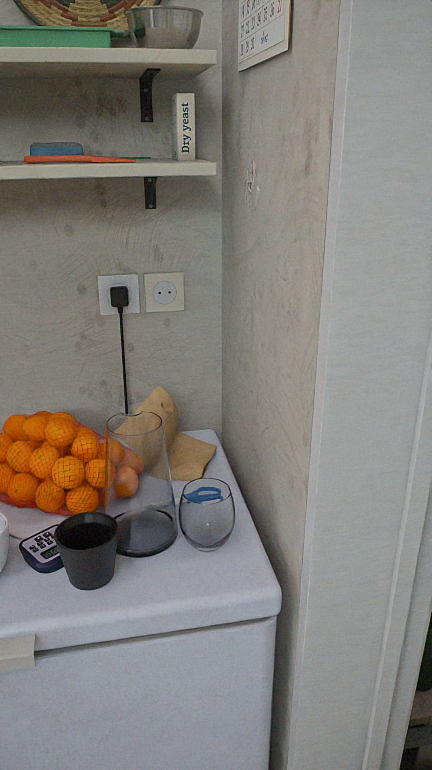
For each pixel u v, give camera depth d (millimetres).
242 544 911
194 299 1246
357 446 730
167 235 1182
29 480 990
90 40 865
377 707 925
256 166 894
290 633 919
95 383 1277
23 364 1230
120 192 1132
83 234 1150
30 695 809
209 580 837
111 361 1265
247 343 1053
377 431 726
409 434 738
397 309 665
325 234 646
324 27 598
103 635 786
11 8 981
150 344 1266
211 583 831
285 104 740
